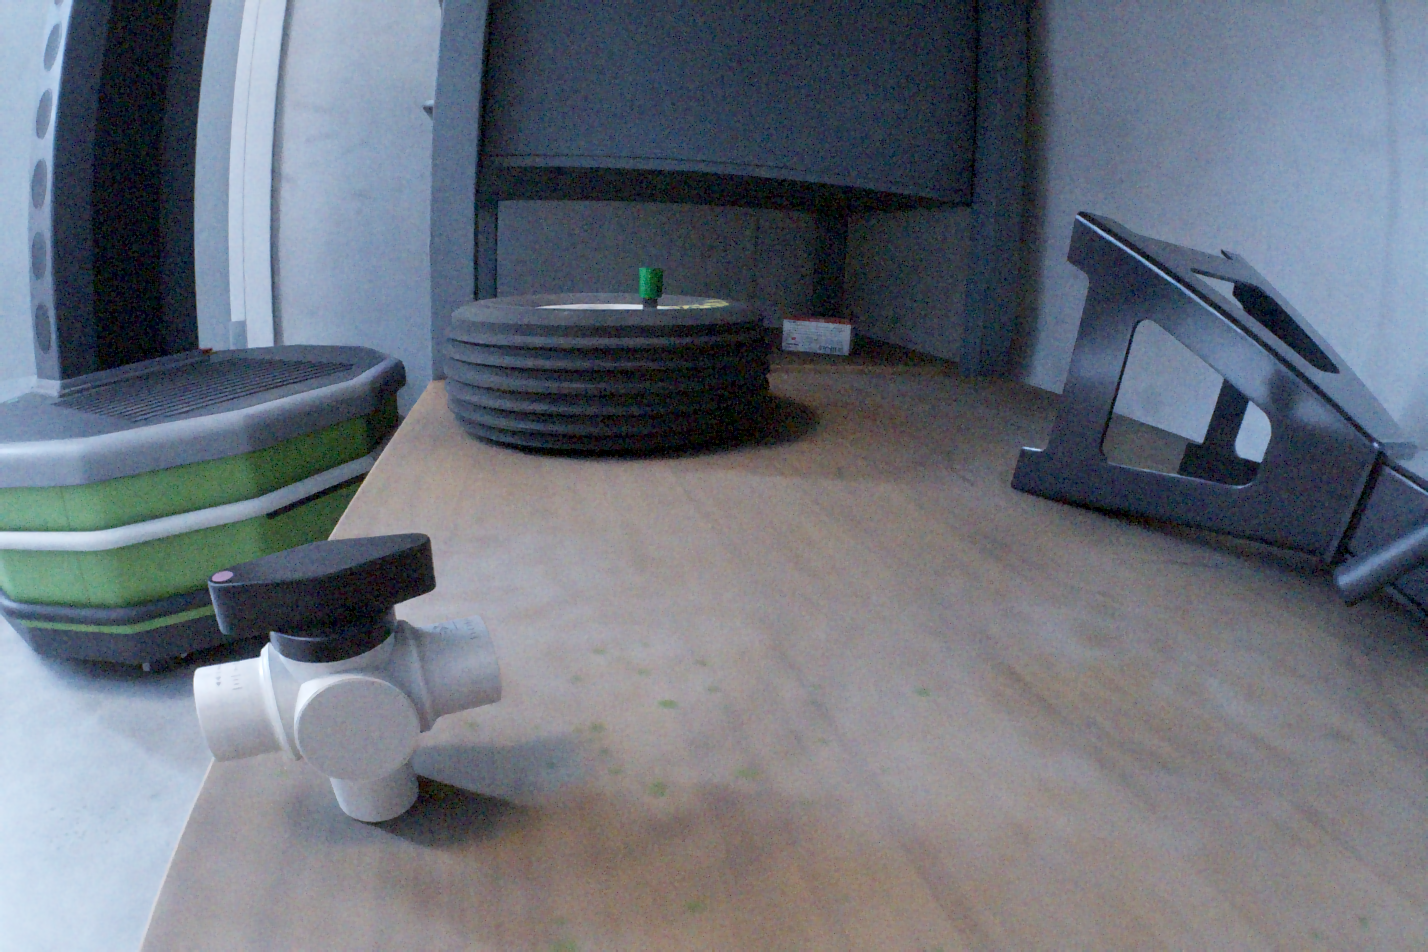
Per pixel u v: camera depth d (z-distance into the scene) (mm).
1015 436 505
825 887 123
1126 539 309
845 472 394
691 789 150
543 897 116
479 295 1046
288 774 135
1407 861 97
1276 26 405
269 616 108
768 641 216
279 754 141
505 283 1157
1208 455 384
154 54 587
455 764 150
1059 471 345
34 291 570
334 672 112
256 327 1027
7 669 457
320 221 1021
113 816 348
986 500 358
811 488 364
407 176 1046
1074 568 275
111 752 410
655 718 176
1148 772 150
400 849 121
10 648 491
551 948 104
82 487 424
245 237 973
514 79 592
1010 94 694
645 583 251
